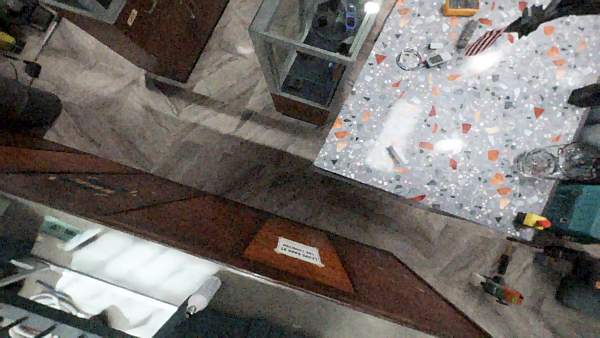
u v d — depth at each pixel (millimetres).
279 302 572
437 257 1554
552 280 1543
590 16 856
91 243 583
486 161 808
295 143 1617
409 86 830
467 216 791
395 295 779
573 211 1279
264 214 1352
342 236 1458
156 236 604
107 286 569
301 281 615
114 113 1631
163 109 1635
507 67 838
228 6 1703
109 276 576
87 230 585
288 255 829
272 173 1599
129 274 577
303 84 1185
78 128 1621
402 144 812
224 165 1602
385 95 827
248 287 575
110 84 1649
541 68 838
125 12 1004
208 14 1507
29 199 591
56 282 574
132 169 1447
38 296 571
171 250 582
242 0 1708
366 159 807
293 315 569
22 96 1401
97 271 577
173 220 808
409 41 845
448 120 820
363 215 1576
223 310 570
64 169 990
